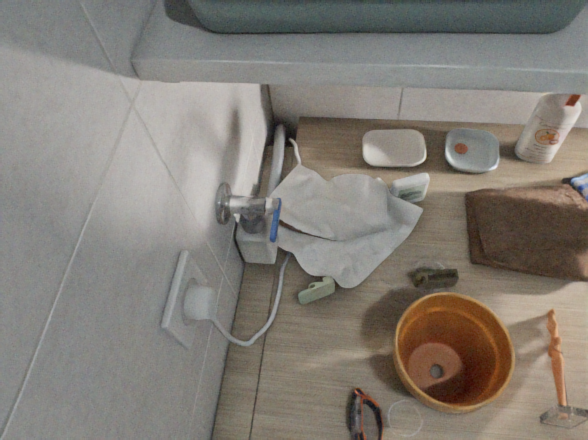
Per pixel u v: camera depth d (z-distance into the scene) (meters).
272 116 0.940
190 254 0.488
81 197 0.307
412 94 0.852
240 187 0.719
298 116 0.936
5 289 0.243
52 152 0.275
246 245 0.669
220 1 0.326
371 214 0.720
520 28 0.330
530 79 0.327
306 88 0.868
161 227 0.437
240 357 0.691
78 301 0.311
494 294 0.714
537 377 0.647
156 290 0.435
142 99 0.384
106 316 0.348
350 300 0.725
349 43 0.346
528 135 0.789
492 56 0.329
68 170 0.291
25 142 0.251
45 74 0.263
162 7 0.386
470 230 0.764
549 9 0.312
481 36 0.341
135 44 0.366
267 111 0.889
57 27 0.270
